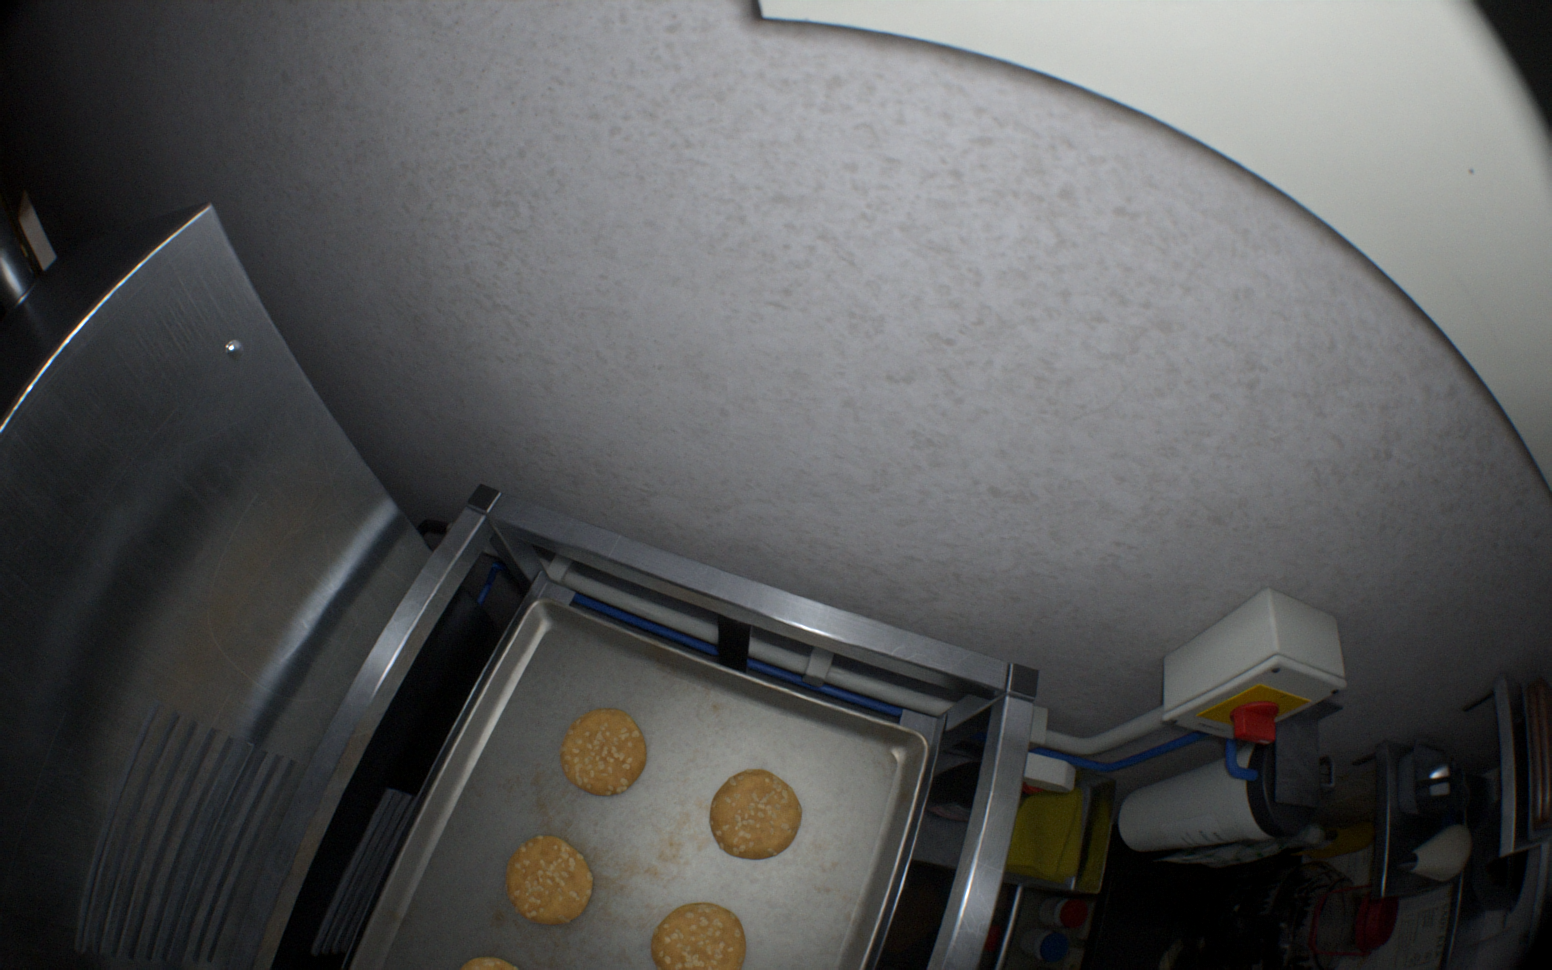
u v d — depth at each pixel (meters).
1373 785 0.397
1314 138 0.057
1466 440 0.105
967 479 0.315
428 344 0.398
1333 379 0.151
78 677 0.130
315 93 0.211
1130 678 0.420
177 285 0.154
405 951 0.324
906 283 0.230
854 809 0.422
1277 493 0.214
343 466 0.310
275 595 0.275
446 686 0.500
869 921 0.357
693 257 0.259
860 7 0.095
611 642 0.500
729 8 0.151
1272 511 0.224
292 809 0.267
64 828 0.101
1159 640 0.360
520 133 0.222
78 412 0.119
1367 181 0.053
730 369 0.315
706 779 0.436
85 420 0.124
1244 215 0.131
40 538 0.106
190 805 0.207
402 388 0.472
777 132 0.192
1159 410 0.220
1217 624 0.310
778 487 0.391
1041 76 0.134
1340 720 0.328
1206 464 0.228
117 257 0.143
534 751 0.442
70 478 0.121
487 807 0.410
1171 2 0.053
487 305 0.338
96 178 0.311
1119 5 0.062
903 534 0.381
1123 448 0.248
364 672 0.331
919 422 0.294
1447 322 0.059
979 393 0.263
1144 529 0.283
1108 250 0.175
